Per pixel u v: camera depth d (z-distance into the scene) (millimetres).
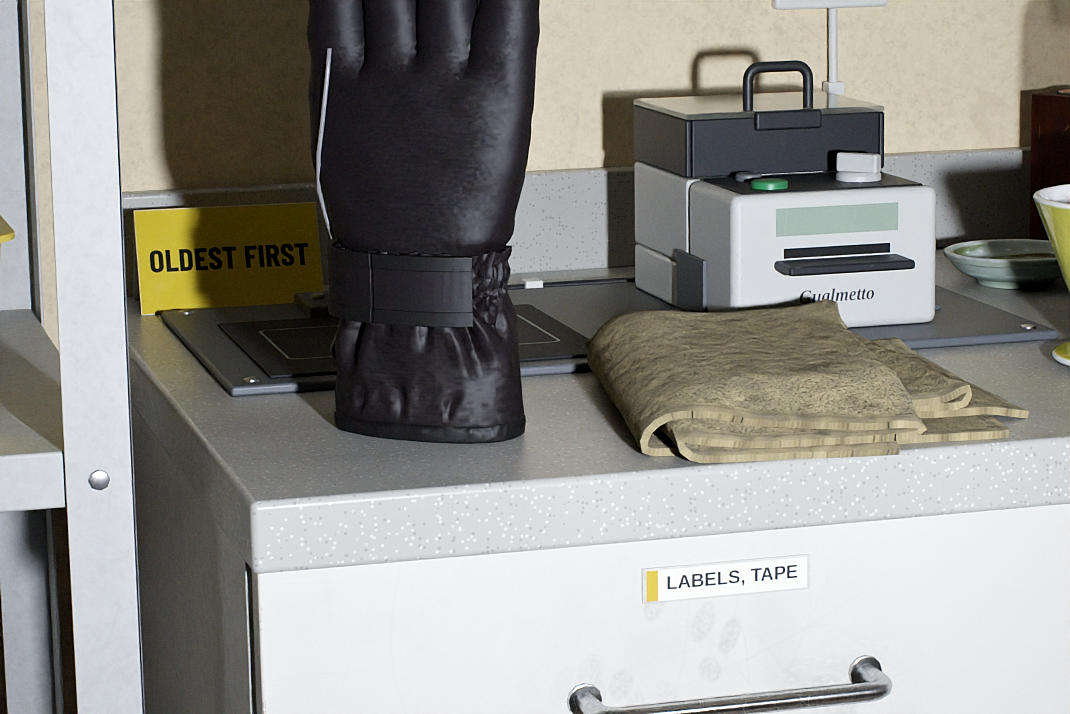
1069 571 1466
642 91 1982
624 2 1966
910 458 1402
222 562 1434
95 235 1410
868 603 1439
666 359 1479
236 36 1898
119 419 1430
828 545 1427
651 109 1803
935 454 1406
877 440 1398
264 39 1904
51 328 1901
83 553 1438
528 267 1963
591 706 1383
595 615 1400
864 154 1716
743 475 1380
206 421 1496
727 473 1377
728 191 1685
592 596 1397
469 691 1389
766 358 1473
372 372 1445
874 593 1438
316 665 1366
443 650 1382
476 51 1400
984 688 1466
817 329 1545
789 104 1782
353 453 1415
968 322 1714
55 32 1386
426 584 1373
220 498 1401
